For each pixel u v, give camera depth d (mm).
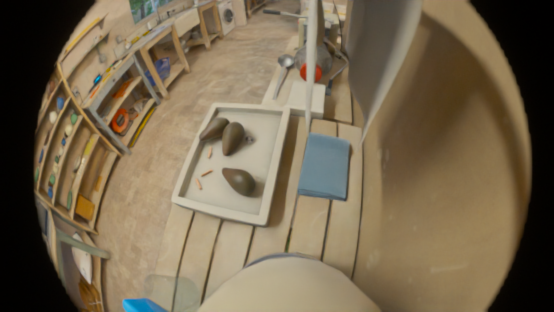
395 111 370
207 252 472
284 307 61
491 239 59
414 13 53
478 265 65
